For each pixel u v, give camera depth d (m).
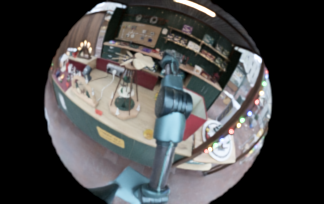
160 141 0.293
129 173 0.481
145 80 1.030
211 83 1.992
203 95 2.236
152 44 2.227
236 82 3.183
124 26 1.934
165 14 1.641
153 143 0.659
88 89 0.601
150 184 0.266
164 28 1.925
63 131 0.929
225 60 1.936
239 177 0.935
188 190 0.978
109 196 0.080
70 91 0.663
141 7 1.537
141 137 0.664
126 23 1.899
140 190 0.275
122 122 0.697
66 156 0.641
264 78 0.176
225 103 3.737
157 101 0.343
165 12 1.596
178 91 0.316
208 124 1.051
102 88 0.864
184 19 1.636
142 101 0.925
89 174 0.724
